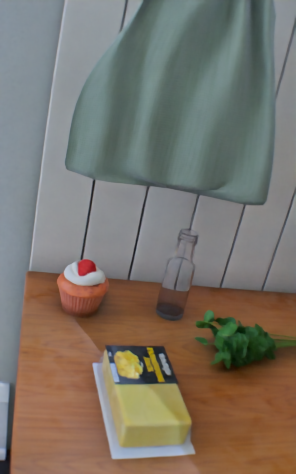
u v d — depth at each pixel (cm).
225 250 82.8
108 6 62.7
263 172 69.4
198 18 57.8
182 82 62.5
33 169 72.2
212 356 66.5
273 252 84.8
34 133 69.9
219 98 62.8
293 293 89.1
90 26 63.4
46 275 77.2
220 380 61.9
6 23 62.5
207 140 65.2
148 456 48.0
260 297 85.1
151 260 81.0
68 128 69.1
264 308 81.8
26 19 62.8
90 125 62.5
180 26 57.8
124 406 48.9
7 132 69.1
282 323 78.3
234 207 79.5
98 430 50.1
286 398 60.9
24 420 49.1
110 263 79.9
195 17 57.5
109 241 78.1
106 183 73.8
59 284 67.3
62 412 51.4
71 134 63.2
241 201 71.2
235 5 58.7
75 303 67.1
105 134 62.7
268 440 53.3
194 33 58.9
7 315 82.4
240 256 83.9
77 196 73.8
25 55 64.9
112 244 78.4
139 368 54.9
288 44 69.2
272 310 81.7
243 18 58.7
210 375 62.5
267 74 63.0
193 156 66.2
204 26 59.2
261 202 71.9
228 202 78.9
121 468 46.0
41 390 53.7
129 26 57.6
